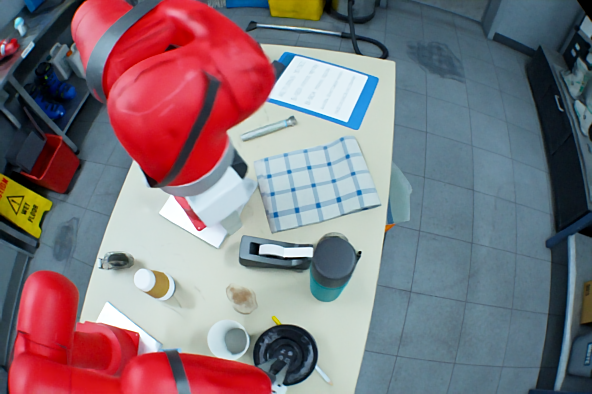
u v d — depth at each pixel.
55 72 1.752
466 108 1.746
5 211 1.371
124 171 1.745
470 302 1.333
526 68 1.896
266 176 0.804
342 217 0.758
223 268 0.734
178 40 0.236
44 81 1.556
